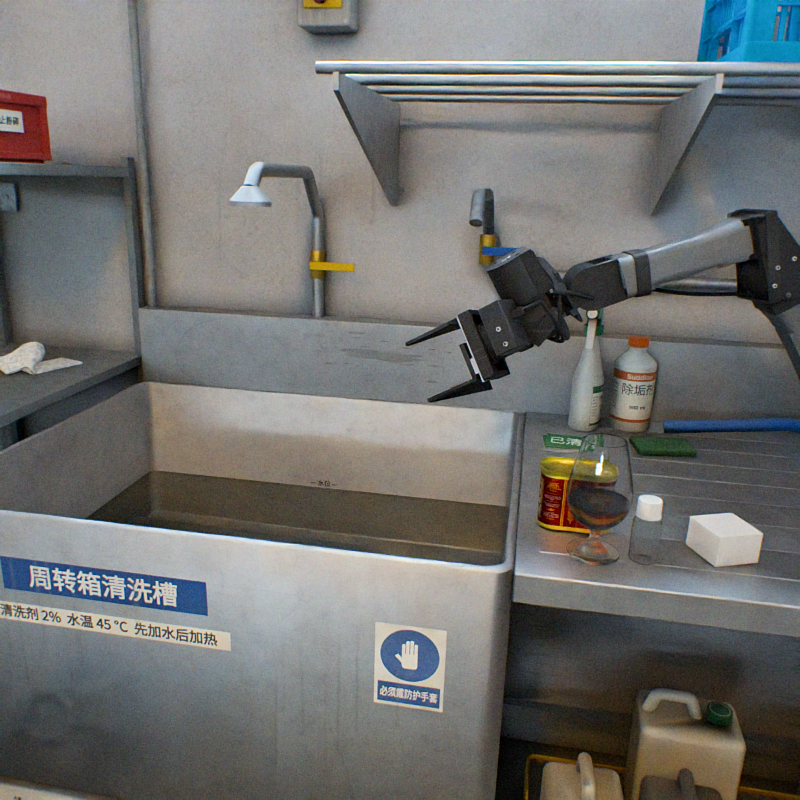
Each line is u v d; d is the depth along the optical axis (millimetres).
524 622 1694
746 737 1576
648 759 1376
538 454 1254
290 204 1522
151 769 1064
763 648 1605
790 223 1360
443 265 1499
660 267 969
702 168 1362
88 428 1423
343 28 1359
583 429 1368
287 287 1574
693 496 1098
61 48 1519
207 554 942
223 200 1546
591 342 1317
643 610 852
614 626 1655
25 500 1258
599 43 1335
